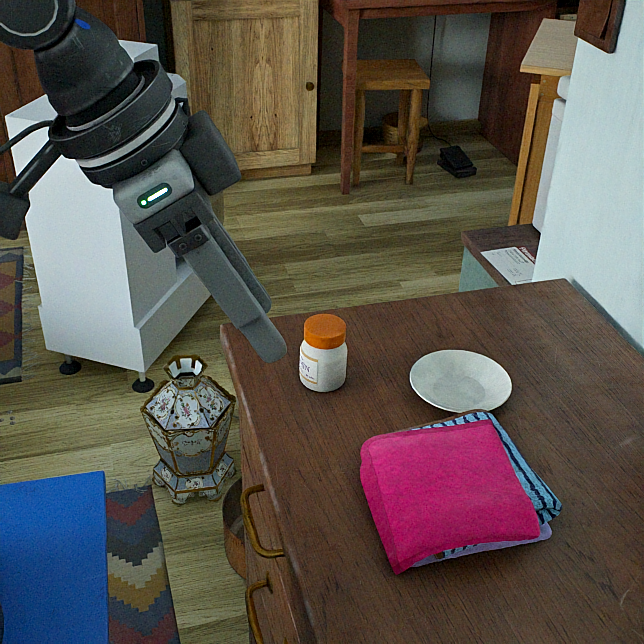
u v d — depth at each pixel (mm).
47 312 2198
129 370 2344
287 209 3196
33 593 673
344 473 820
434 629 676
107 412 2193
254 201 3247
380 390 929
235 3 2978
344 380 932
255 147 3307
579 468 834
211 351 2427
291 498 791
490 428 832
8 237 445
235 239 2990
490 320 1050
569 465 837
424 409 904
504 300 1090
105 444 2092
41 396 2241
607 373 964
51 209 2005
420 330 1028
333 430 872
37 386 2276
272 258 2883
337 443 856
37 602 666
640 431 882
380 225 3104
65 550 710
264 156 3330
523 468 797
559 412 905
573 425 887
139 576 1754
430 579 717
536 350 999
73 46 396
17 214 441
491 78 3675
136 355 2175
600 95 1032
